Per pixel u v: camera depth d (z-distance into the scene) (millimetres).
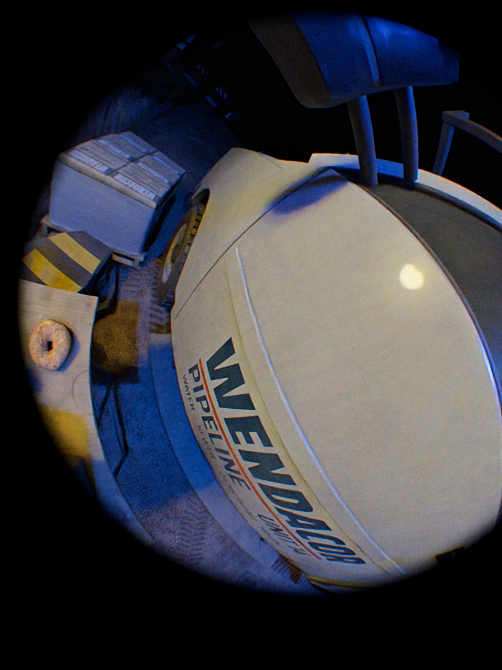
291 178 285
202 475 268
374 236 178
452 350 117
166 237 1043
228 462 227
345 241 196
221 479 233
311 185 245
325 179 234
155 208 534
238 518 191
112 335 400
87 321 91
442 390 112
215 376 273
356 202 198
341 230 201
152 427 374
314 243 217
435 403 112
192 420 334
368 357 159
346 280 186
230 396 244
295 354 200
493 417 65
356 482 120
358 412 150
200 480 245
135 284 646
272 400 196
